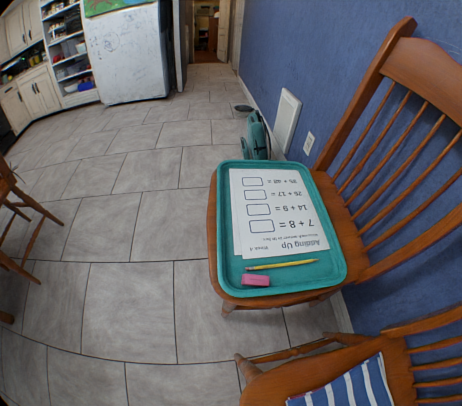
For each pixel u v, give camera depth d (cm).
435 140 28.7
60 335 49.5
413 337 32.1
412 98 32.0
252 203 48.4
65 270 69.3
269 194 50.9
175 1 122.8
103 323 59.1
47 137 146.4
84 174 112.0
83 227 86.2
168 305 69.5
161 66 164.3
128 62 149.8
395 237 44.1
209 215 45.5
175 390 47.9
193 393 48.2
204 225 96.0
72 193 100.1
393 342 27.5
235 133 154.5
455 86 16.4
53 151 129.1
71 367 42.3
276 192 51.6
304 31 71.4
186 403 45.1
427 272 32.3
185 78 238.2
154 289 72.8
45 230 80.1
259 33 138.9
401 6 21.3
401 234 41.9
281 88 114.4
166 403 43.8
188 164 124.6
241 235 42.3
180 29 159.3
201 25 517.3
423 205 26.2
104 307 63.5
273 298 34.4
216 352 59.8
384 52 28.2
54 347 45.0
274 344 63.2
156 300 70.0
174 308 69.2
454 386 12.5
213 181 52.8
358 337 39.9
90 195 100.7
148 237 88.2
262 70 147.7
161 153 130.6
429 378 21.3
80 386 38.2
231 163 56.3
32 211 86.2
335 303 71.7
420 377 24.3
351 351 27.4
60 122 169.0
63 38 107.9
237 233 42.7
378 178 49.8
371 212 54.0
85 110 187.3
